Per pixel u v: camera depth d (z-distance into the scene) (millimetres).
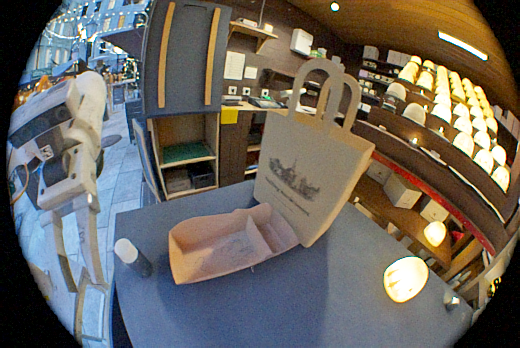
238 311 151
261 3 1080
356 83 209
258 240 248
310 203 241
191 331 104
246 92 1623
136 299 109
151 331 77
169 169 1496
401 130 441
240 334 118
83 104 78
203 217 239
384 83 1624
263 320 143
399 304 137
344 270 227
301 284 203
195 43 761
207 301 154
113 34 930
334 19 1344
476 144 209
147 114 785
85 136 81
